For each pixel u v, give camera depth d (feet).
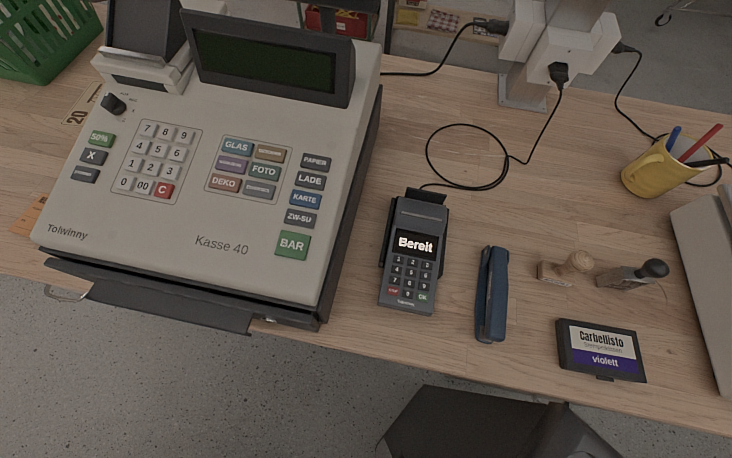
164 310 1.168
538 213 1.808
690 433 3.943
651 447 3.853
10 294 4.311
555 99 2.265
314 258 1.134
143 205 1.183
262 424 3.765
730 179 1.998
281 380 3.991
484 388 4.063
